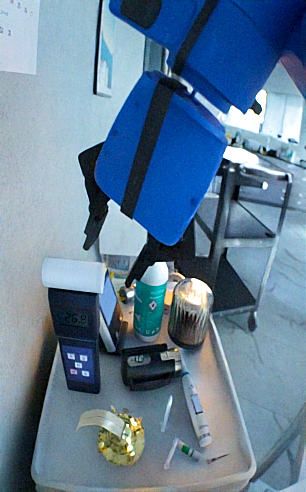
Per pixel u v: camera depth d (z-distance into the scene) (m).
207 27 0.113
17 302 0.366
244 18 0.103
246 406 1.257
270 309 2.000
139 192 0.198
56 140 0.535
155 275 0.468
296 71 0.139
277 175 1.256
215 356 0.520
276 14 0.101
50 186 0.524
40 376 0.471
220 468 0.322
